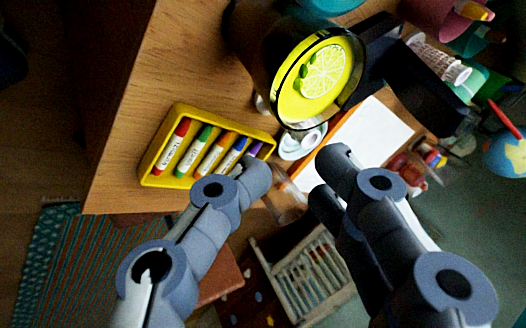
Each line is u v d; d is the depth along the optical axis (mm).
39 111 899
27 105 869
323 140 480
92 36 417
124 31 305
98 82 370
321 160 100
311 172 554
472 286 60
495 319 1821
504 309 1794
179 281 72
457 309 56
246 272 2804
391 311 78
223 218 92
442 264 64
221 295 856
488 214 1886
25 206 1138
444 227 2061
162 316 66
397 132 625
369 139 577
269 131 413
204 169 375
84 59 446
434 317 56
